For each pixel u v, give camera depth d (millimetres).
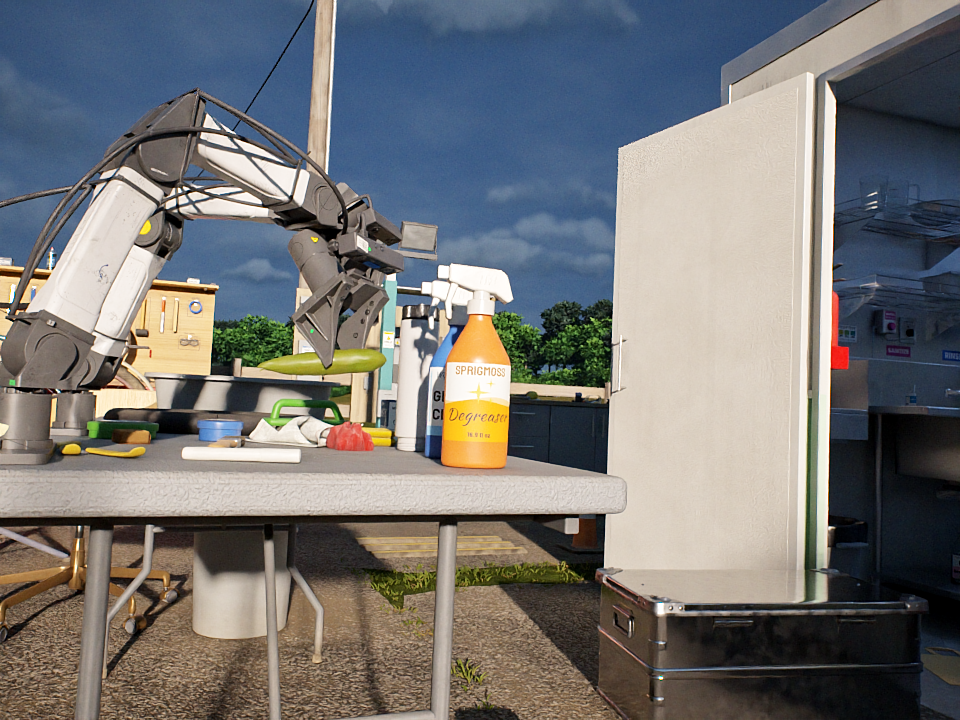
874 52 2596
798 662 2009
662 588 2097
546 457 5940
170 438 1316
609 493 916
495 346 972
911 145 3678
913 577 3312
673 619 1943
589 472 976
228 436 1184
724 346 3019
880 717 2051
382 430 1397
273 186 1063
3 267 5910
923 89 3357
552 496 889
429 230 5926
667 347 3286
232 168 1016
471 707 2105
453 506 848
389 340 5795
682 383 3197
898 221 3471
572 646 2696
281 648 2532
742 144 3012
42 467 734
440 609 994
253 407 2085
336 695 2148
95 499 725
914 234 3662
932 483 3639
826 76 2789
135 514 740
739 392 2940
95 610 853
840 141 3525
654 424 3322
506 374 974
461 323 1112
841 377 3207
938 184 3729
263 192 1067
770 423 2809
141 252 1338
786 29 2998
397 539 4595
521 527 5380
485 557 4234
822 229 2759
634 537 3381
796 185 2786
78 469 731
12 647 2434
